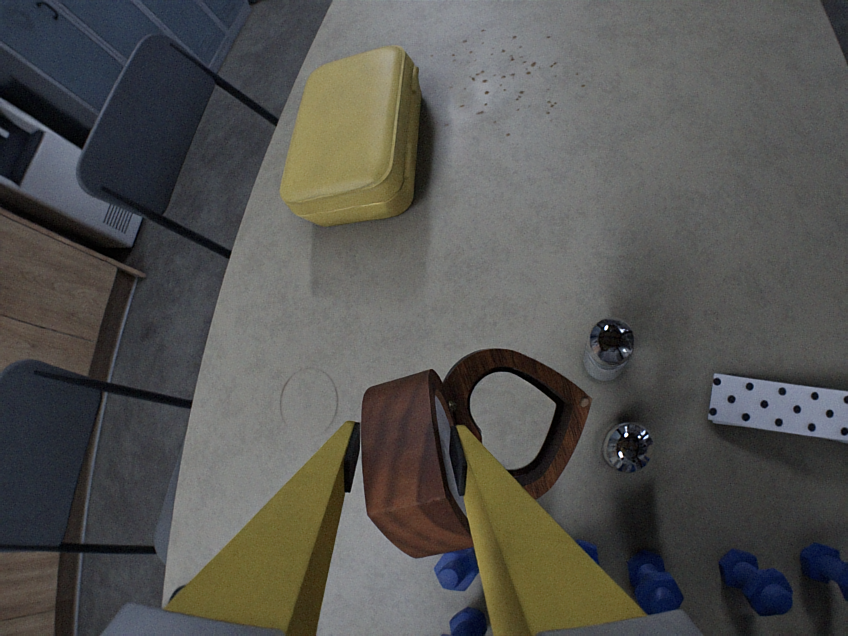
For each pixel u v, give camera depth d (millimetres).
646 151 388
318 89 458
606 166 398
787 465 274
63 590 1339
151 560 1318
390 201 418
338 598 361
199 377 490
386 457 142
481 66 486
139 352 1621
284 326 466
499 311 393
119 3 1432
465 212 433
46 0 1131
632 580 267
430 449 140
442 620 327
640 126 397
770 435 286
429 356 402
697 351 326
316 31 1865
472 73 487
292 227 504
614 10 451
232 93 873
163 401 774
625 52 428
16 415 536
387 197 411
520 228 409
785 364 296
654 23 427
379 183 393
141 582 1307
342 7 626
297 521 86
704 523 286
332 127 429
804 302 302
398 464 139
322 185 408
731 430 299
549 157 421
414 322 417
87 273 1466
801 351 293
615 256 371
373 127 409
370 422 155
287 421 432
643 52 421
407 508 131
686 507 294
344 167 405
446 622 326
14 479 537
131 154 671
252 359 469
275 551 74
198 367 1475
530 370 196
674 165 375
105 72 1469
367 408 161
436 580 340
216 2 1943
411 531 138
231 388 468
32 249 1231
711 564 274
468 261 417
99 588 1372
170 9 1691
